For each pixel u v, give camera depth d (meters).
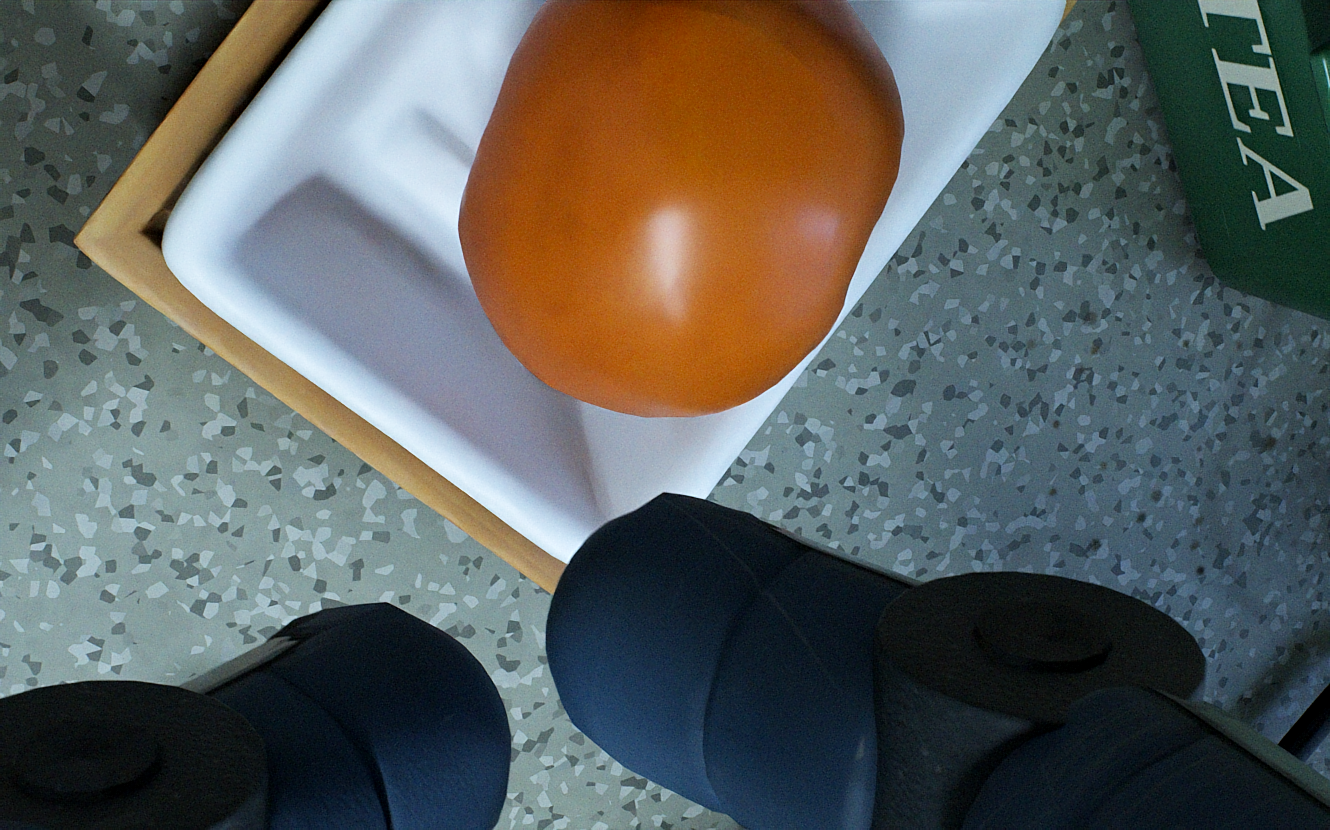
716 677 0.100
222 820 0.095
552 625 0.108
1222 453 0.379
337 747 0.106
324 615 0.119
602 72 0.233
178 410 0.302
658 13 0.234
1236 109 0.325
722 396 0.253
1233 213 0.342
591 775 0.346
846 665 0.096
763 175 0.231
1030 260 0.352
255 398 0.306
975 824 0.087
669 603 0.102
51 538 0.299
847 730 0.094
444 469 0.268
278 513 0.312
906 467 0.353
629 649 0.102
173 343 0.299
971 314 0.350
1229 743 0.084
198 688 0.108
